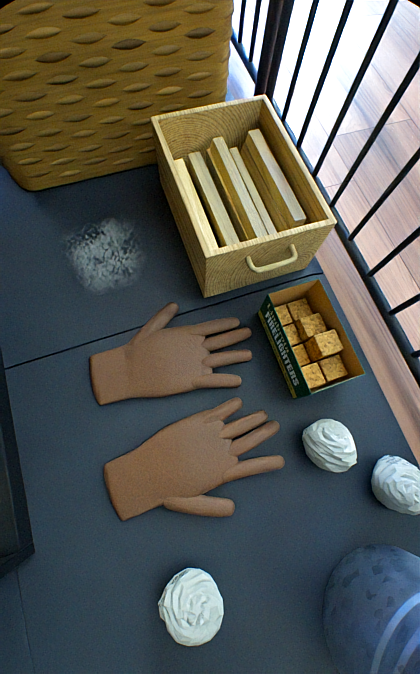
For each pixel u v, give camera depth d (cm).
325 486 35.0
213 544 32.6
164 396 35.9
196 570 30.2
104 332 38.9
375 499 34.8
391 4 25.3
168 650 29.7
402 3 67.9
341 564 32.0
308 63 58.3
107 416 36.0
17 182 43.3
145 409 36.4
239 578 31.8
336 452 31.0
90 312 39.6
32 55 29.9
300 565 32.5
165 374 35.7
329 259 45.4
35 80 31.9
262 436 34.7
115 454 34.8
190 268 42.3
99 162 43.4
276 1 39.5
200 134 40.2
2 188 44.6
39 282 40.5
